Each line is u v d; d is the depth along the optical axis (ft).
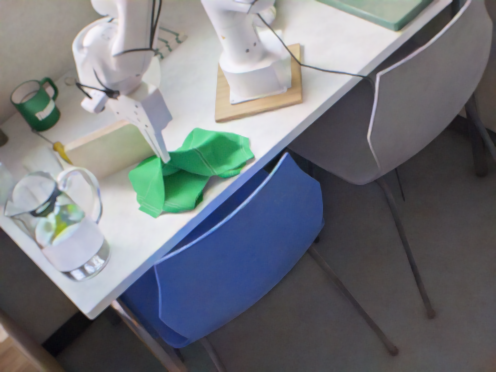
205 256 4.777
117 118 5.869
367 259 7.610
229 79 5.490
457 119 8.106
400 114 5.448
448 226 7.594
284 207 5.078
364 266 7.571
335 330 7.239
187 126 5.630
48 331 7.682
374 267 7.535
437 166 8.064
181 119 5.692
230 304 5.307
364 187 8.147
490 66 7.083
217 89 5.725
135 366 7.572
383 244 7.665
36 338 7.617
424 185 7.962
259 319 7.523
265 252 5.193
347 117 6.619
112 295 4.934
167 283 4.781
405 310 7.175
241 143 5.359
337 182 8.280
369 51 5.603
